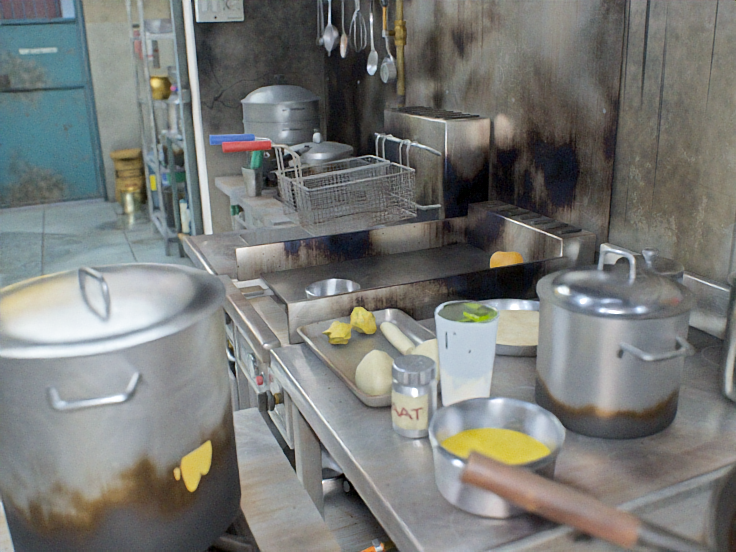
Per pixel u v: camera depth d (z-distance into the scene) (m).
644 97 1.310
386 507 0.797
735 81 1.124
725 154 1.164
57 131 5.991
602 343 0.869
